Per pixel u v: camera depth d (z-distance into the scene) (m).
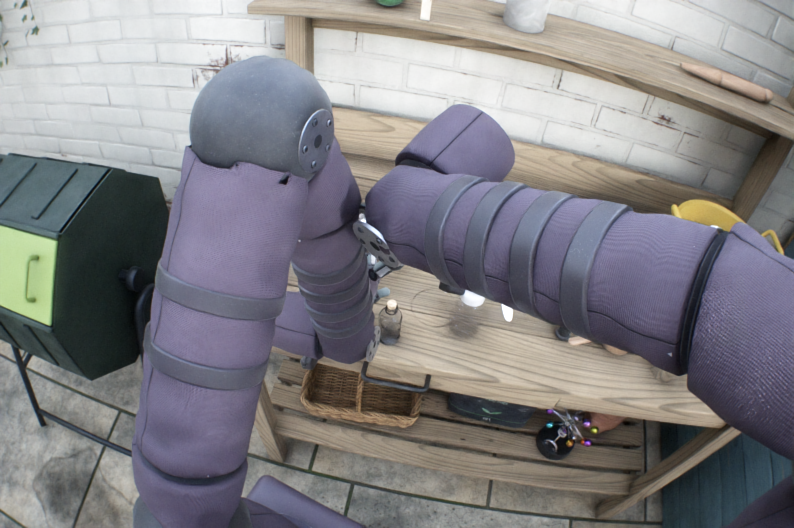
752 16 0.777
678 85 0.758
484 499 1.551
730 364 0.171
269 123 0.282
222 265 0.295
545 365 0.885
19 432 1.458
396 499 1.532
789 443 0.150
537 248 0.253
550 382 0.863
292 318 0.607
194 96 1.238
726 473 1.197
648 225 0.216
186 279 0.296
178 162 1.433
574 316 0.239
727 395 0.174
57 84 1.256
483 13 0.840
